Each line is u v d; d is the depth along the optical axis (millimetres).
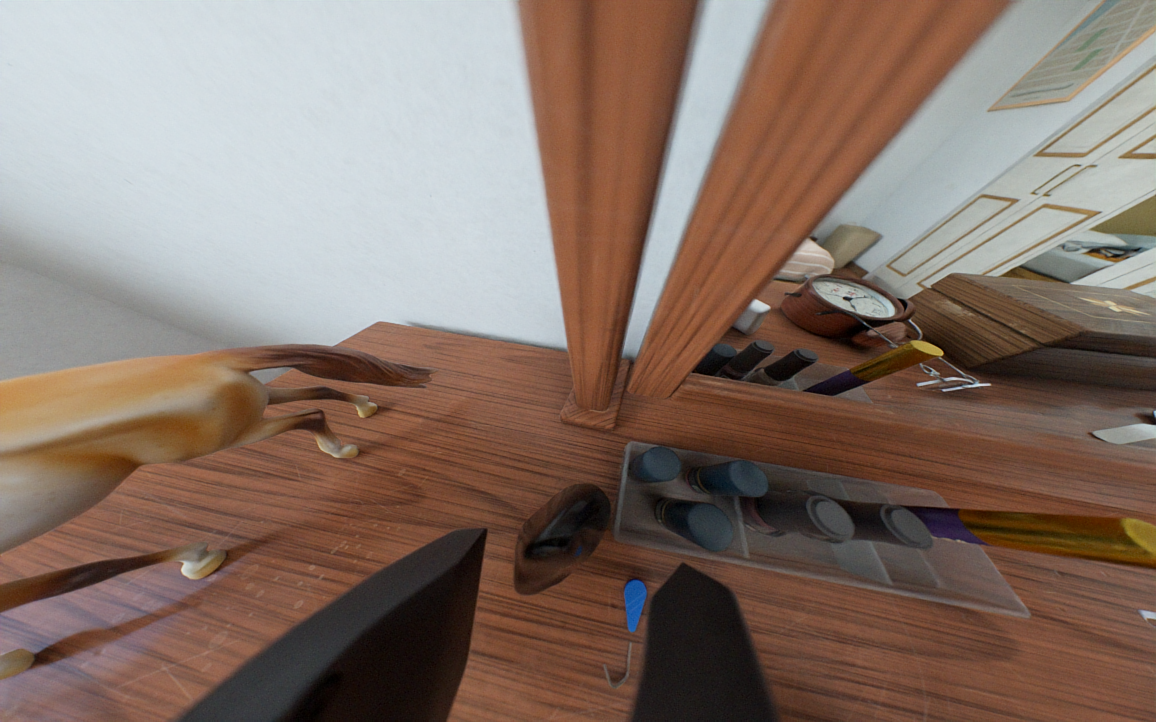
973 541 105
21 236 291
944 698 105
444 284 220
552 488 157
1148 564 72
